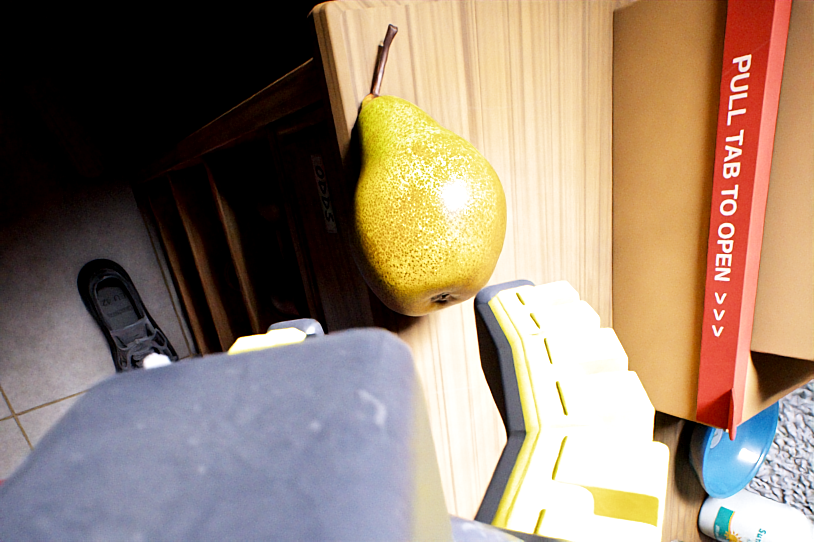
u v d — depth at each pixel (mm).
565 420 76
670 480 524
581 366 87
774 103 290
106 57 874
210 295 830
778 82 286
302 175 387
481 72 303
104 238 982
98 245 980
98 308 927
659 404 406
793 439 547
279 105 374
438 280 243
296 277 596
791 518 510
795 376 395
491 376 114
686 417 391
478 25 294
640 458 66
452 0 283
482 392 370
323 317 454
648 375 406
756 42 279
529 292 111
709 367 359
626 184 368
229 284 820
